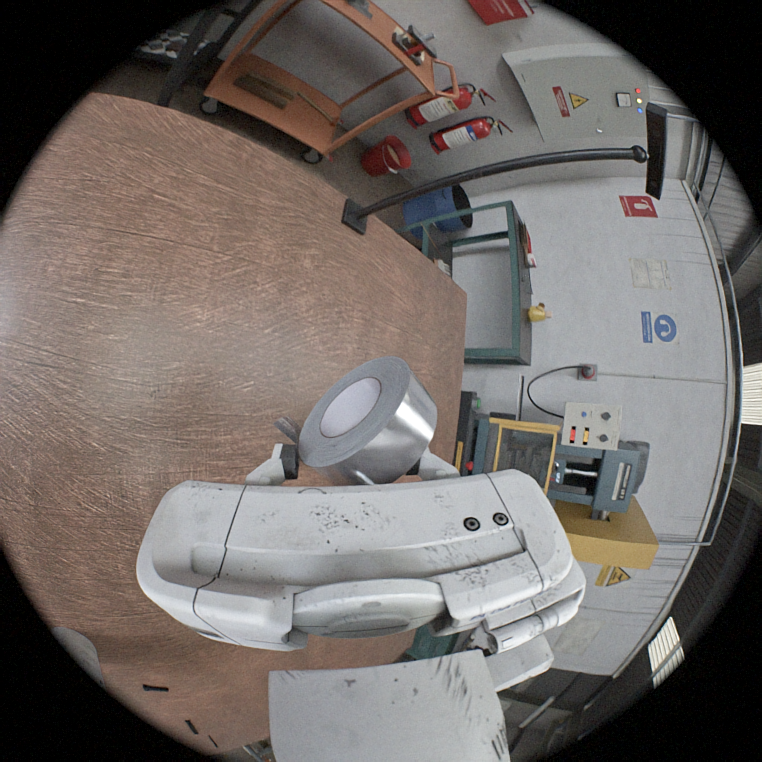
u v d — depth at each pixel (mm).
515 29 352
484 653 86
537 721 2365
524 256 1257
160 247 245
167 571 64
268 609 61
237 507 106
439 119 1158
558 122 792
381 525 107
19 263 86
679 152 495
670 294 959
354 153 1397
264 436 388
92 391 197
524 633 65
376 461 145
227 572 78
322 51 657
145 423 253
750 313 1222
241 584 72
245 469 363
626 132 597
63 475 156
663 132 87
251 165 315
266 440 391
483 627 75
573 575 85
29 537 86
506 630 68
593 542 705
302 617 70
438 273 762
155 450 262
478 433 1175
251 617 56
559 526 100
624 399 1187
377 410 156
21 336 109
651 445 1034
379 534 102
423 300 703
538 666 54
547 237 1522
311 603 66
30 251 97
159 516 86
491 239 1609
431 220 1528
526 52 464
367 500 119
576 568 88
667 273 957
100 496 195
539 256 1569
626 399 1178
